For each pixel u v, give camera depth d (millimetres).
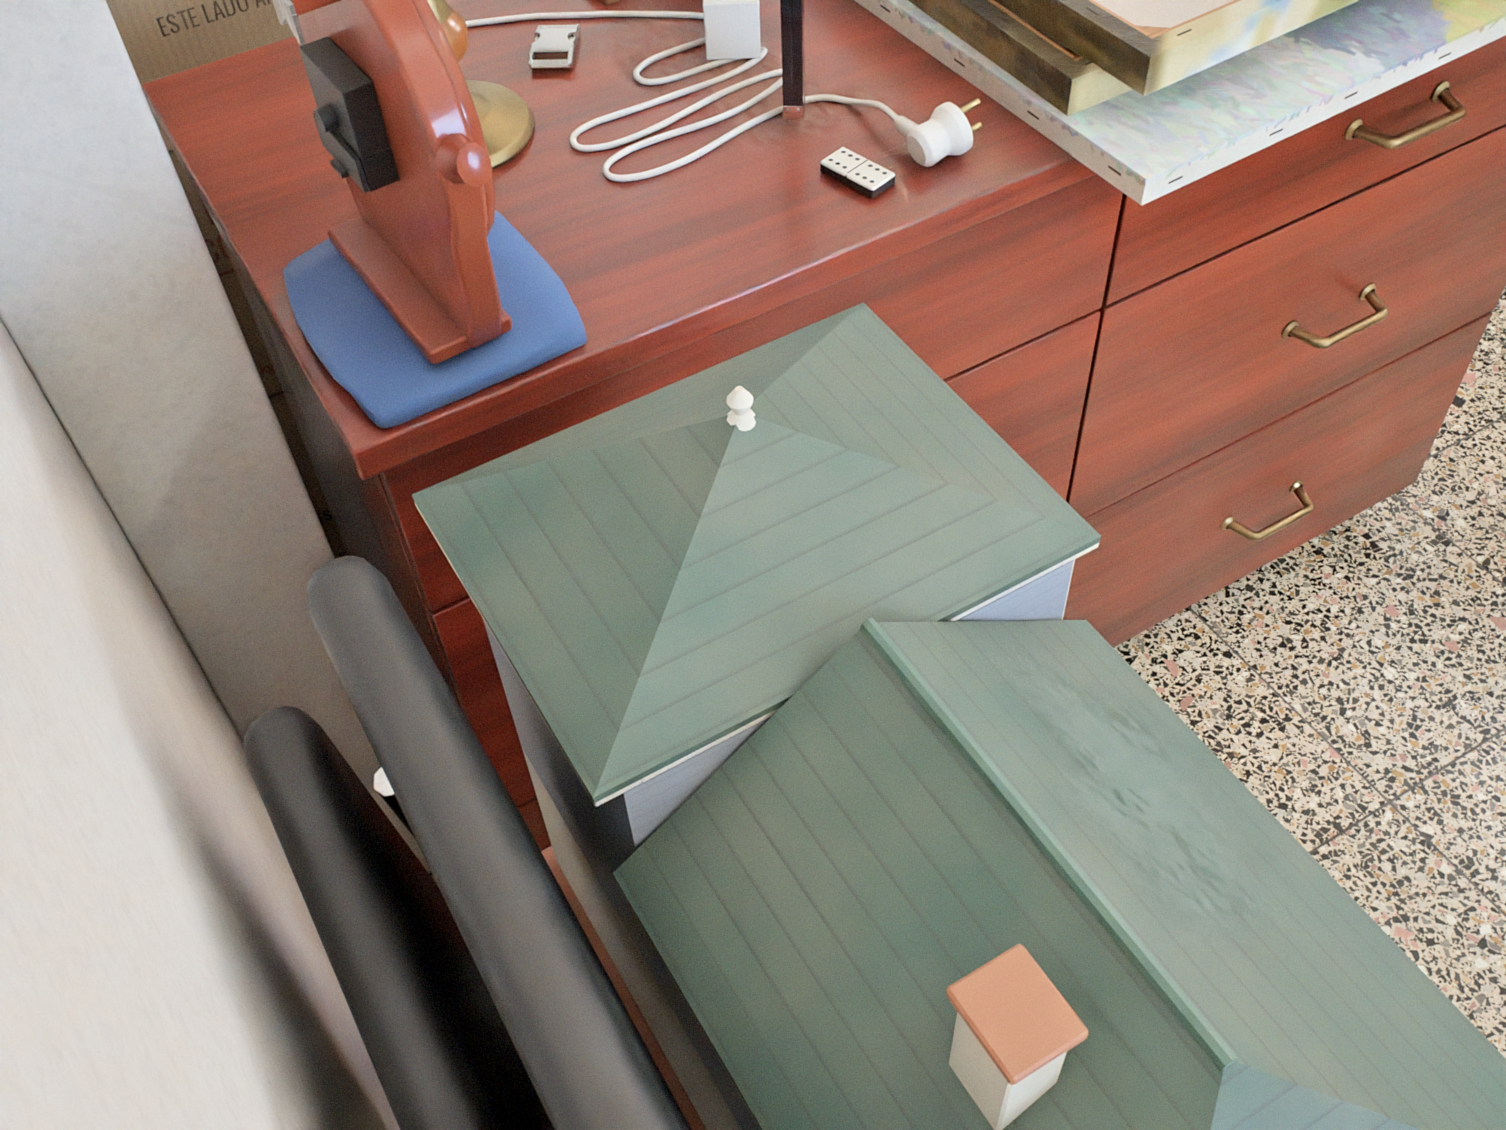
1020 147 970
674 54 1065
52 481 687
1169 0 994
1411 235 1300
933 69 1037
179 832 553
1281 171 1126
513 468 620
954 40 1025
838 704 545
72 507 720
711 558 562
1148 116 953
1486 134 1255
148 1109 309
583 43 1080
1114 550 1408
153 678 717
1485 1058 507
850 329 680
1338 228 1227
